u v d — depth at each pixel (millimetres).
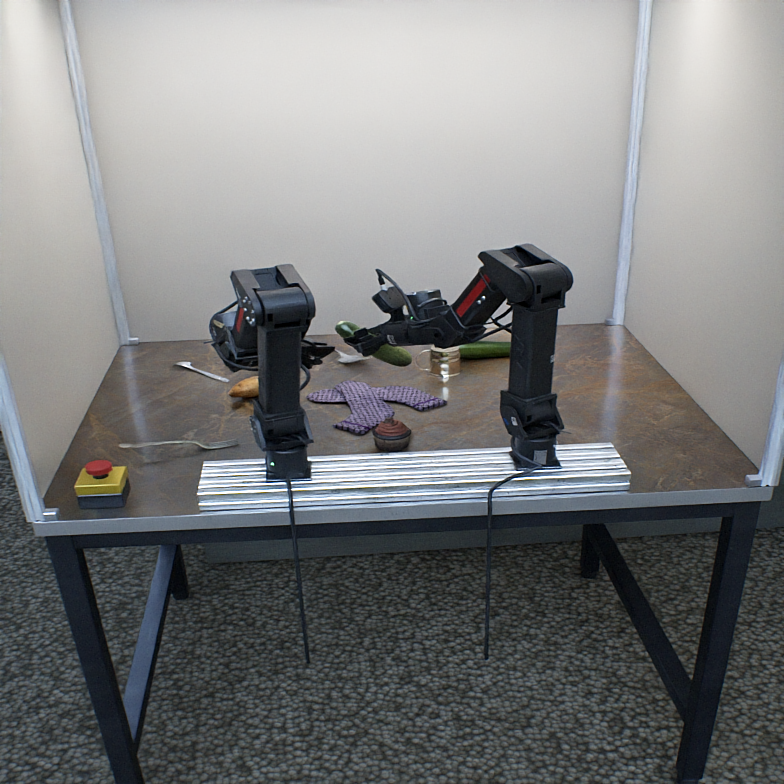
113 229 2194
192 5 1964
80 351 1945
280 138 2114
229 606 2657
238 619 2601
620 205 2241
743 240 1660
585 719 2215
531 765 2086
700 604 2616
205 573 2810
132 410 1961
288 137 2114
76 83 2013
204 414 1934
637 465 1691
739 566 1707
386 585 2736
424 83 2074
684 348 1978
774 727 2172
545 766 2082
